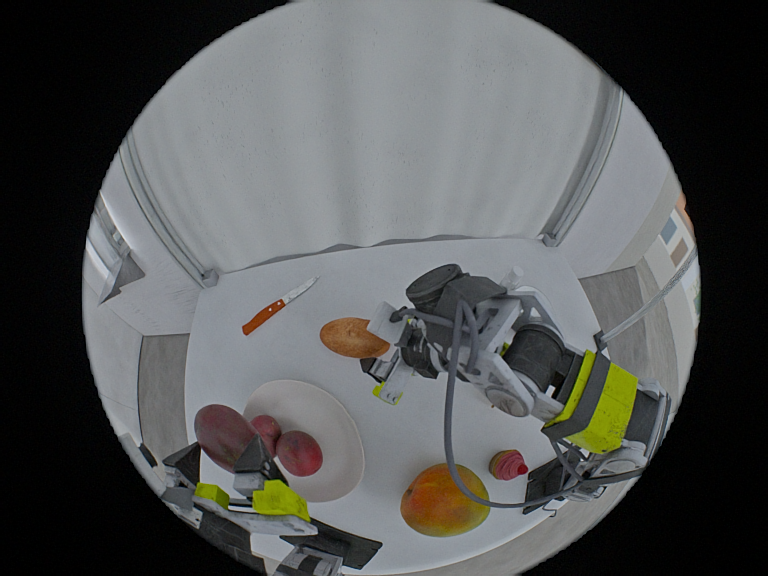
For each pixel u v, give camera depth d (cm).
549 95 14.6
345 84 17.2
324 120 23.0
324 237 45.6
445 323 14.6
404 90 20.0
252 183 28.6
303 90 16.7
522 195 40.4
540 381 10.7
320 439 26.1
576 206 38.0
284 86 14.5
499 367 11.1
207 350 32.6
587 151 24.6
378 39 10.1
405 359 25.0
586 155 25.9
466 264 46.9
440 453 25.8
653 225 68.9
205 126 13.4
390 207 41.9
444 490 15.4
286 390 29.0
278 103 16.9
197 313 37.4
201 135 14.2
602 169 23.4
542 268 47.8
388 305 23.0
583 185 32.3
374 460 25.2
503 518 15.0
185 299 72.4
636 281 155.5
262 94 14.2
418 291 17.4
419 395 31.7
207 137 15.5
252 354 33.8
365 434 27.8
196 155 16.8
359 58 13.1
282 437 21.0
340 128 24.5
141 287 48.5
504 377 11.0
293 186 31.7
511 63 11.4
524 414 11.0
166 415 60.4
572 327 37.8
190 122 10.2
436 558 10.1
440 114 23.8
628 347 98.5
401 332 22.8
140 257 36.1
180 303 73.5
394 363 25.5
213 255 38.5
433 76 17.2
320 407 29.0
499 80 16.0
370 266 45.8
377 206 40.2
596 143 20.4
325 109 21.2
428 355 21.7
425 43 11.1
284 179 29.9
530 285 44.4
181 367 88.5
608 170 39.2
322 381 32.4
